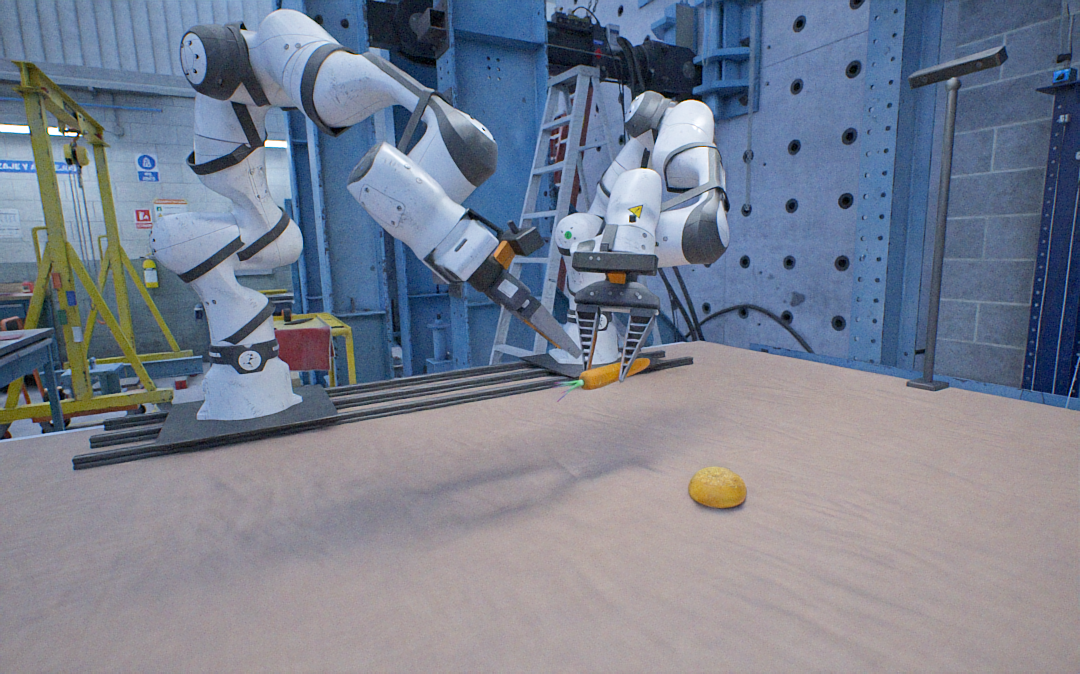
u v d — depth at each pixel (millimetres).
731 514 672
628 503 709
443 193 676
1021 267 2458
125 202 5722
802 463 819
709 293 5798
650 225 872
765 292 5171
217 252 979
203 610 519
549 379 1300
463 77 3518
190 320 6134
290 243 1072
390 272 5235
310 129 3111
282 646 469
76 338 3621
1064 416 993
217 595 542
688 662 438
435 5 3480
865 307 2690
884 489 727
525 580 551
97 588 559
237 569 585
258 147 947
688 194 950
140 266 5852
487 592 534
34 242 3487
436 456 889
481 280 707
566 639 467
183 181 5943
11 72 5185
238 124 922
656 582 542
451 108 720
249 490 781
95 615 516
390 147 650
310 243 4573
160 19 9615
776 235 5001
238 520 694
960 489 721
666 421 1030
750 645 454
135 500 759
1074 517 642
